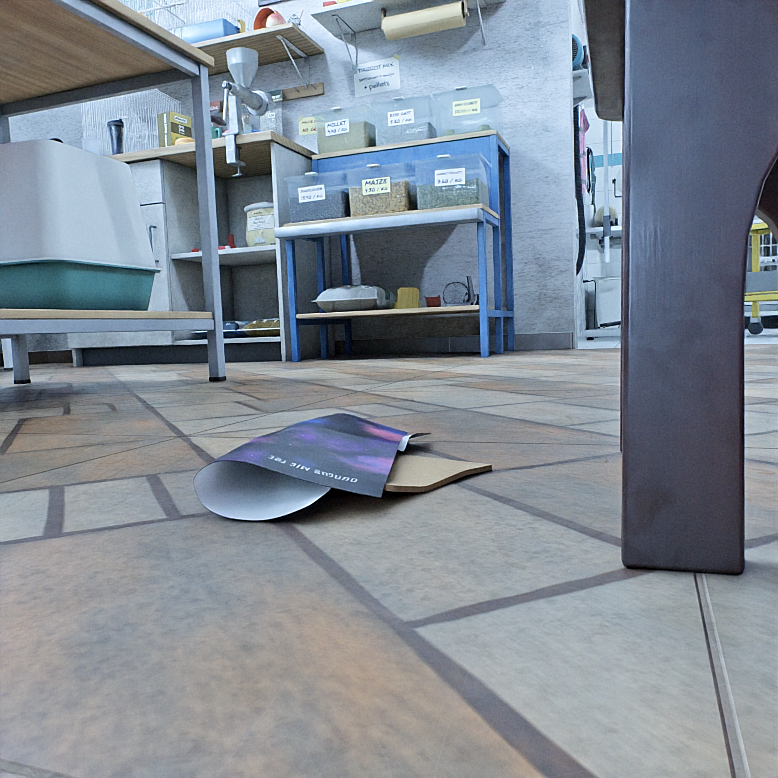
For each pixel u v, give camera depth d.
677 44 0.281
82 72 1.657
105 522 0.419
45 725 0.199
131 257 1.575
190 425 0.864
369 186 2.450
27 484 0.542
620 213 5.766
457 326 2.942
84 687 0.220
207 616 0.272
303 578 0.310
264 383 1.548
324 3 2.814
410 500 0.443
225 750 0.184
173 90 3.332
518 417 0.815
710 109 0.279
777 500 0.407
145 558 0.347
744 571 0.297
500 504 0.424
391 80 2.948
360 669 0.225
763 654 0.224
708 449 0.290
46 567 0.340
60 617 0.277
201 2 3.237
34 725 0.200
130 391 1.471
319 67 3.059
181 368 2.468
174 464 0.602
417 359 2.423
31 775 0.177
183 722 0.198
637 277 0.293
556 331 2.800
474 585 0.293
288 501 0.432
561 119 2.723
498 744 0.182
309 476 0.422
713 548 0.293
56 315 1.229
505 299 2.861
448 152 2.607
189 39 2.957
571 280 2.762
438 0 2.719
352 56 2.996
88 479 0.552
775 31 0.270
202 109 1.634
